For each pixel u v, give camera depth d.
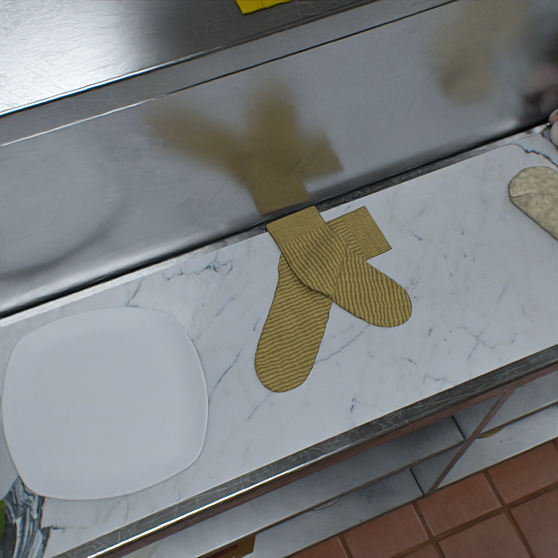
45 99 0.778
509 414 1.444
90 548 0.939
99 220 0.965
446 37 0.945
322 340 1.049
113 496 0.945
